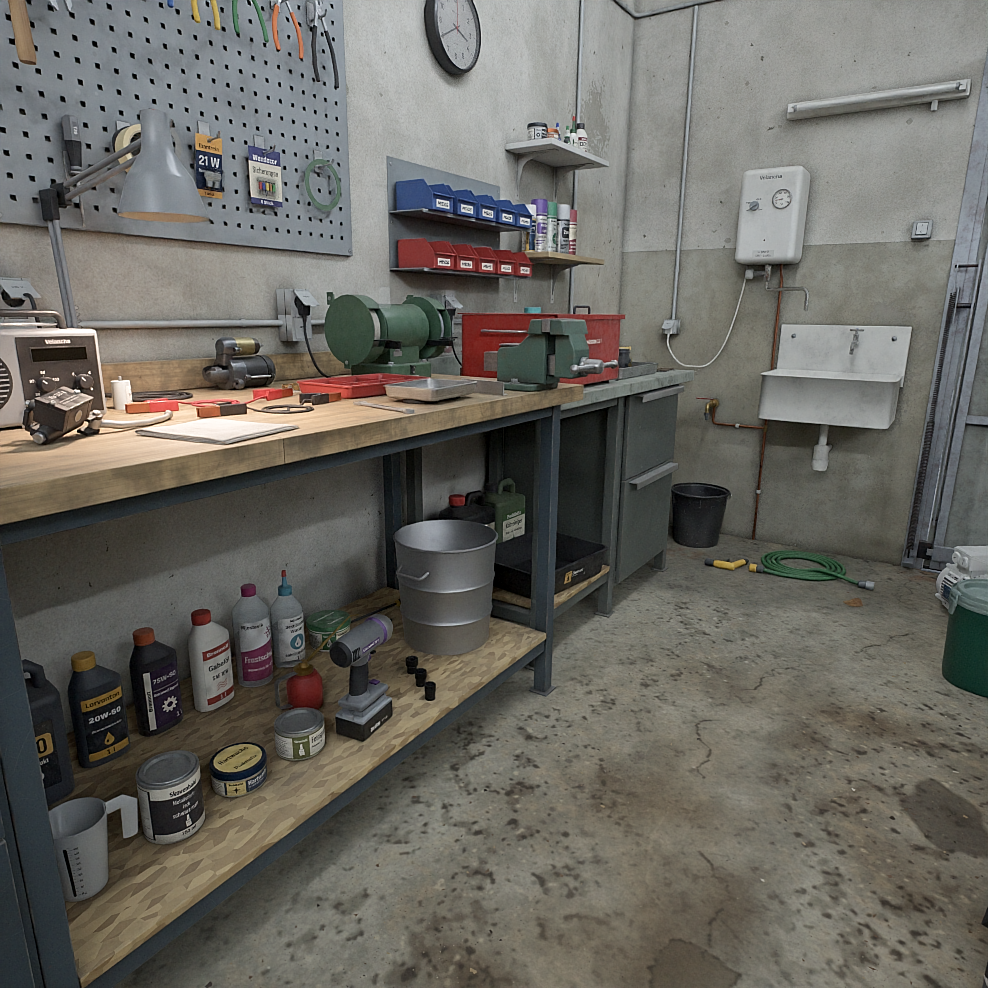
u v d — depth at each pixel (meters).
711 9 3.096
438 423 1.355
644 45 3.281
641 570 3.049
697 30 3.144
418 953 1.224
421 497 2.348
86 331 1.161
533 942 1.247
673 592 2.813
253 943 1.239
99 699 1.375
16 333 1.073
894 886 1.378
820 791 1.650
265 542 1.926
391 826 1.524
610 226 3.392
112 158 1.217
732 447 3.444
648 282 3.504
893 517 3.116
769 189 2.946
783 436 3.302
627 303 3.586
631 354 3.631
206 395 1.540
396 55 2.061
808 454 3.257
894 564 3.153
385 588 2.308
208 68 1.574
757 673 2.188
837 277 3.043
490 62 2.433
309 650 1.884
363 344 1.773
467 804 1.594
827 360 3.115
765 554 3.219
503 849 1.462
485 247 2.373
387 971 1.190
